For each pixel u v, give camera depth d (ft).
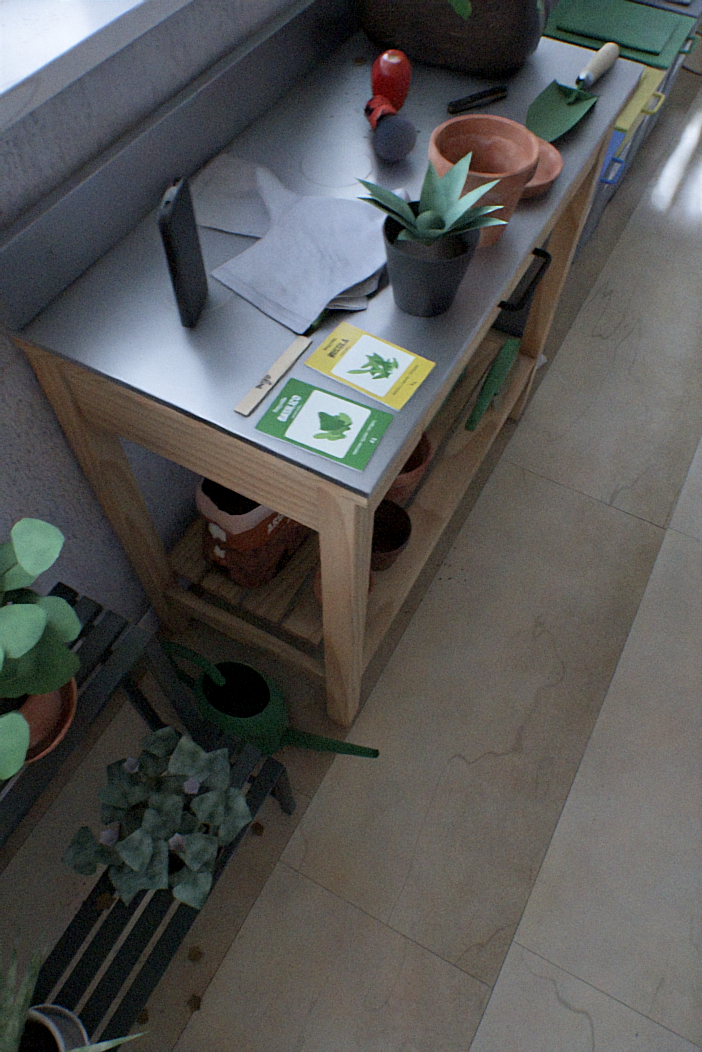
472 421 4.518
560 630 4.794
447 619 4.827
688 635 4.784
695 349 6.159
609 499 5.342
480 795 4.243
